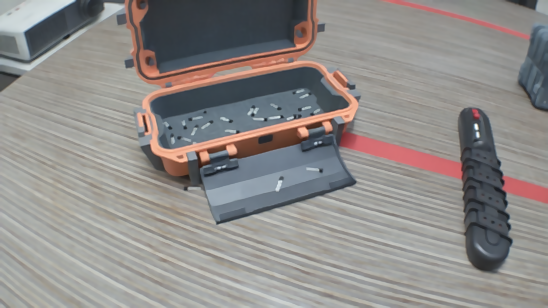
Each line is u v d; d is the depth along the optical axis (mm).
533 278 353
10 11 903
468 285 356
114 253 385
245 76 554
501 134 536
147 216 424
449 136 531
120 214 424
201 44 544
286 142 489
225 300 352
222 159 446
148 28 500
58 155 495
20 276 351
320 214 430
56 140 518
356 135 529
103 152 500
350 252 393
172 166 449
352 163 490
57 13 884
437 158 496
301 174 468
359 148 510
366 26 793
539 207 428
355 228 415
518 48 768
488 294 346
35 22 828
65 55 713
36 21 831
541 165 486
